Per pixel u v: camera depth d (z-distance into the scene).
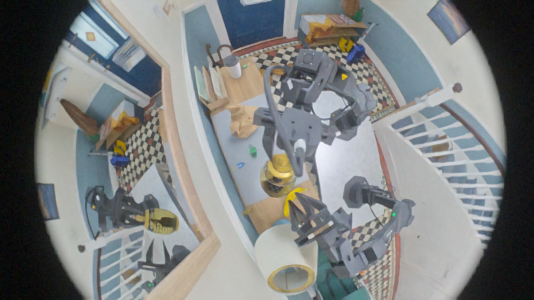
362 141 0.739
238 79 0.741
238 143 0.696
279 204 0.664
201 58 1.098
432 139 0.969
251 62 0.755
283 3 1.065
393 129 1.195
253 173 0.679
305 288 0.273
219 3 0.831
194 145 0.460
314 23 1.206
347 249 0.199
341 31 1.469
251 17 1.190
